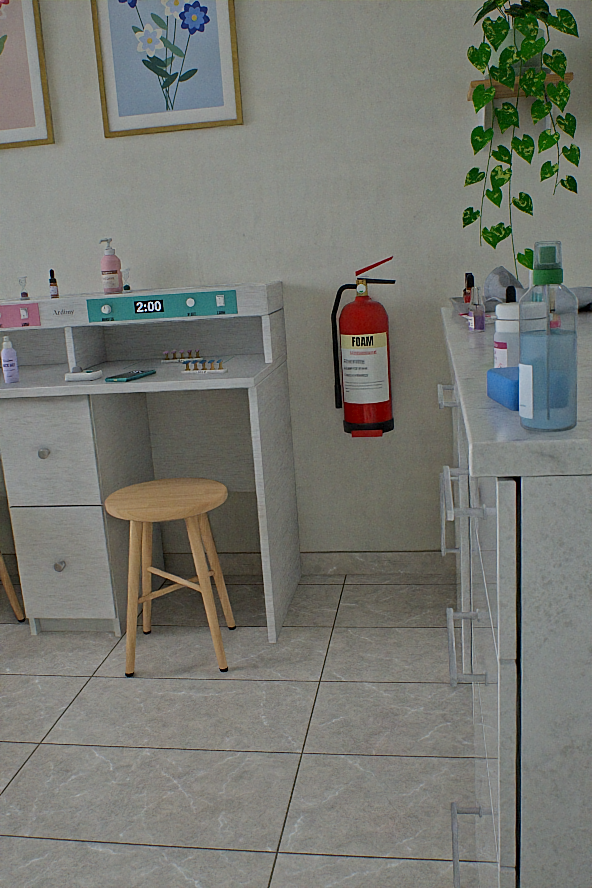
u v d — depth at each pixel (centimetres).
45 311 240.0
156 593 217.6
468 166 238.6
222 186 250.6
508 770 74.4
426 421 257.7
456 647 218.3
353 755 174.5
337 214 247.4
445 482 96.0
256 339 258.7
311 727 186.0
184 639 233.8
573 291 172.2
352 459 264.1
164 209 254.9
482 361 112.7
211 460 267.2
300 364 259.6
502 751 74.1
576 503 67.8
